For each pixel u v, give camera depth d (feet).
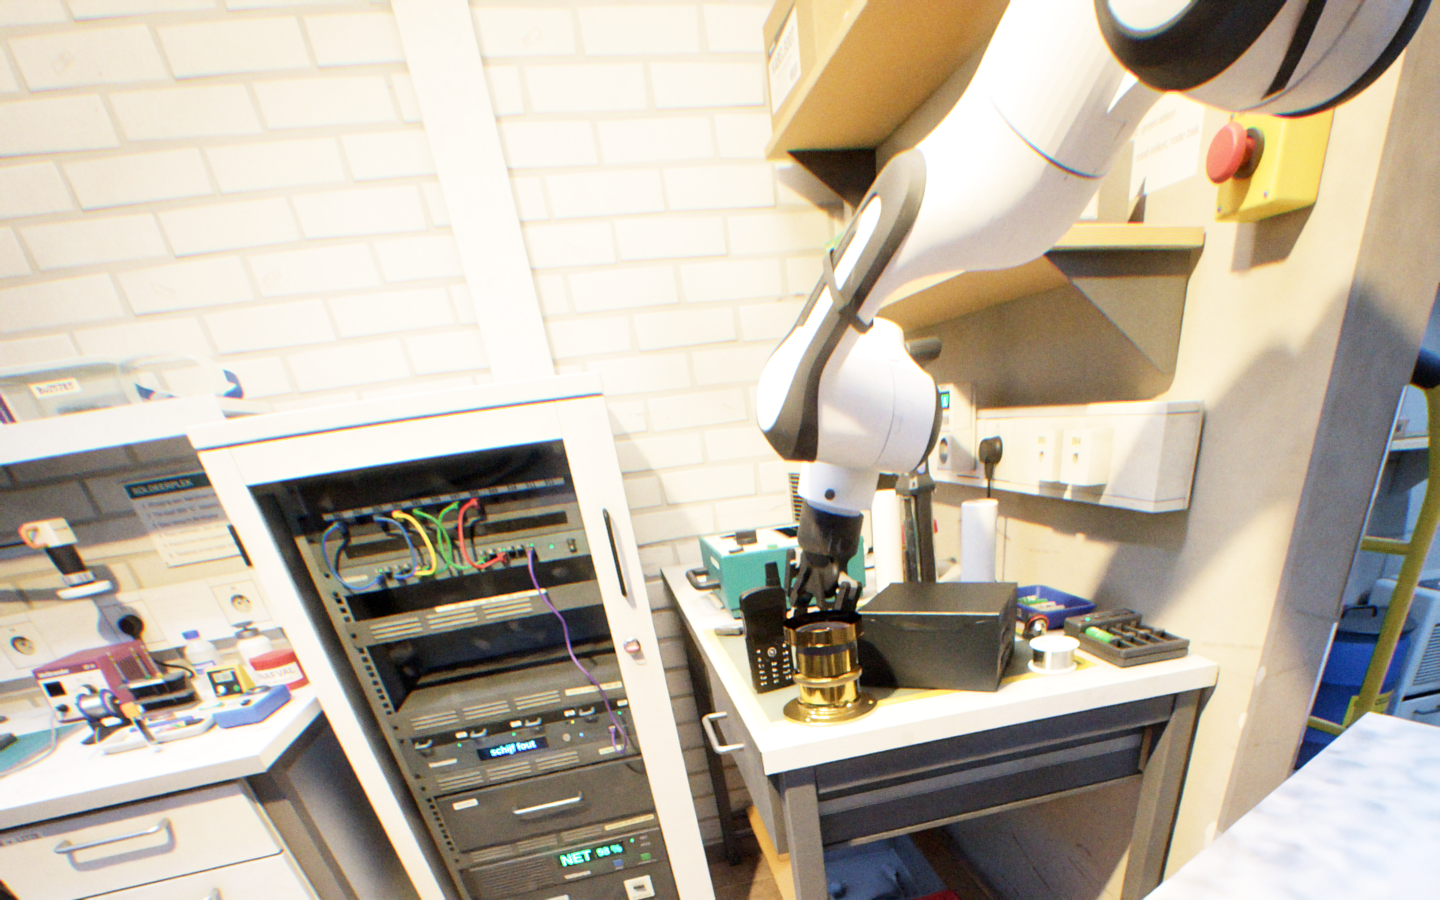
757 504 5.298
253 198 3.597
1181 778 2.987
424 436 3.244
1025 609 3.111
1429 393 2.563
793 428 1.996
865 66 2.997
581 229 4.103
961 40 2.834
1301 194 1.791
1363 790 1.604
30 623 4.199
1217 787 2.794
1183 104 2.085
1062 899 4.254
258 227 3.663
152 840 3.343
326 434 3.121
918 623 2.442
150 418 3.410
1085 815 3.787
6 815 3.002
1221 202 1.920
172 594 4.369
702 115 3.968
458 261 4.015
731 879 6.692
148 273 3.619
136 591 4.296
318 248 3.793
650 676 4.222
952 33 2.771
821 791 2.454
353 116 3.538
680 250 4.300
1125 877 3.294
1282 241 1.941
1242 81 1.069
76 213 3.407
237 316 3.839
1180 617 2.754
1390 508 6.981
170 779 3.146
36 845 3.184
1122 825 3.484
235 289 3.774
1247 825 1.520
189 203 3.527
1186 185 2.184
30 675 4.346
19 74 3.078
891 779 2.638
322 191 3.669
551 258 4.139
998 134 1.364
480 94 3.541
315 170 3.610
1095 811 3.685
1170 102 2.126
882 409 2.034
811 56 3.166
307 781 4.014
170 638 4.496
